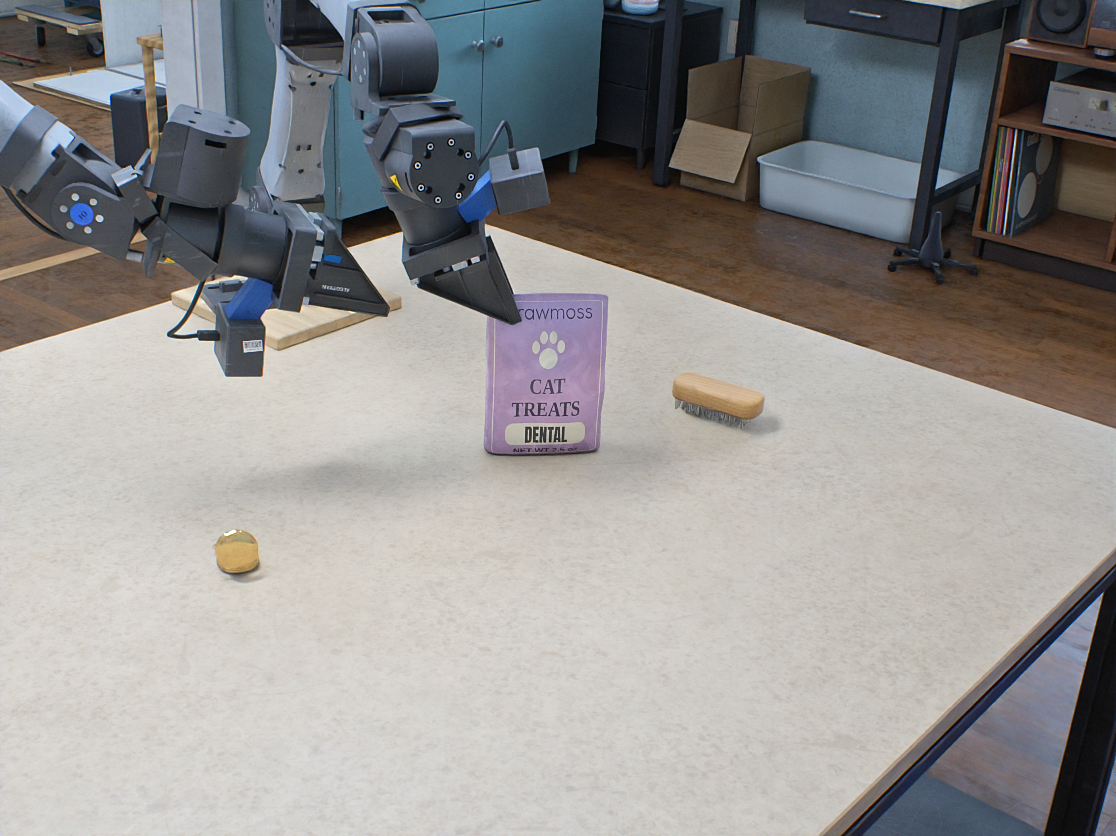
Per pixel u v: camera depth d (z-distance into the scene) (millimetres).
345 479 1341
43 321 3534
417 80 1223
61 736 995
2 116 1140
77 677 1055
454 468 1371
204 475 1335
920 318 3837
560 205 4557
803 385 1581
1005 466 1430
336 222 4062
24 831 911
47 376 1508
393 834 925
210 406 1464
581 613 1161
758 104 4556
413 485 1337
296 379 1531
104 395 1474
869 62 4770
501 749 1005
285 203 1276
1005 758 2210
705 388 1477
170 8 3980
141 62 5908
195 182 1167
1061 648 2483
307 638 1112
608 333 1686
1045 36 4046
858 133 4874
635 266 4089
